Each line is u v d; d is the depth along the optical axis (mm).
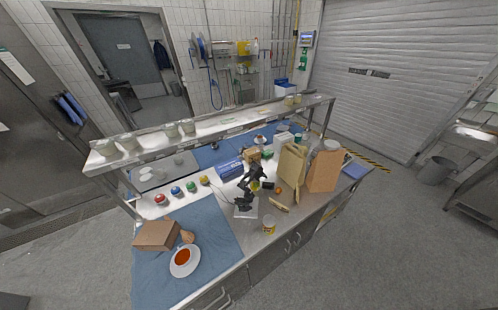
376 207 1988
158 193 1116
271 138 1764
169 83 5536
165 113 4580
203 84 3005
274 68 3661
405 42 2092
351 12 2479
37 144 1566
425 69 2021
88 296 1345
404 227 1777
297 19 3327
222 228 904
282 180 1197
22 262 1559
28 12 1670
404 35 2077
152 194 1110
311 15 3078
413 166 2536
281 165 1168
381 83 2472
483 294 1313
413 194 2139
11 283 1425
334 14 2693
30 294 1361
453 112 1934
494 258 1520
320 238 1696
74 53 1975
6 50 1391
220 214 975
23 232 1804
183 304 649
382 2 2140
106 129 2566
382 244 1638
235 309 1266
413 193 2152
